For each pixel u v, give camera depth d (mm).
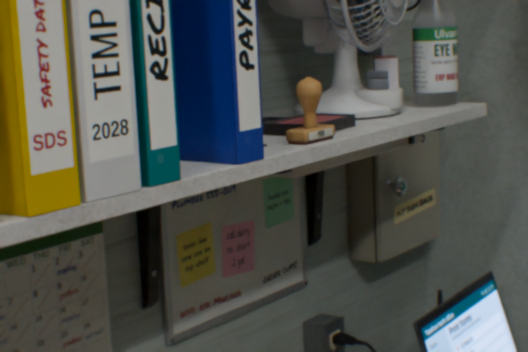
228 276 1507
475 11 1863
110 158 935
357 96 1459
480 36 1864
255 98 1102
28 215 863
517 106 1843
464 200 1935
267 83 1568
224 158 1097
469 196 1928
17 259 1195
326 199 1718
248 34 1085
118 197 947
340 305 1773
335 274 1754
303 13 1474
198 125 1114
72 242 1262
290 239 1629
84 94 906
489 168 1894
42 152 870
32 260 1213
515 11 1817
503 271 1910
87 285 1287
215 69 1086
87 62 906
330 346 1667
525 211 1865
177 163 1009
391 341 1923
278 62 1588
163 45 982
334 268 1750
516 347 1823
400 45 1885
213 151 1106
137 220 1355
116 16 930
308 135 1209
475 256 1940
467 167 1921
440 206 1908
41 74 865
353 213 1764
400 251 1797
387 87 1465
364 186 1742
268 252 1584
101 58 919
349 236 1777
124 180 951
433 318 1609
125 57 942
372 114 1430
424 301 2019
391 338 1922
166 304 1402
